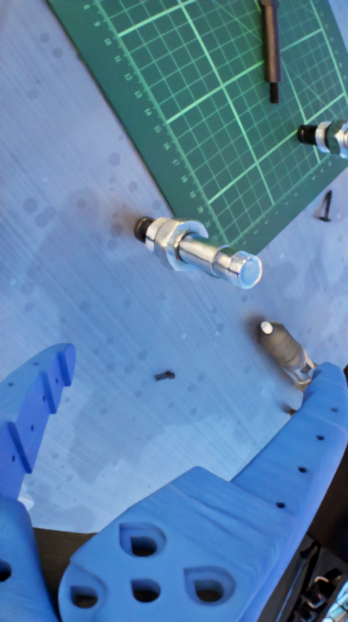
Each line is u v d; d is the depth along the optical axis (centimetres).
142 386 25.1
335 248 31.0
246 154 23.0
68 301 20.6
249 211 24.6
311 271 30.2
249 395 31.2
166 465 28.9
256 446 34.4
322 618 71.8
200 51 19.0
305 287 30.4
